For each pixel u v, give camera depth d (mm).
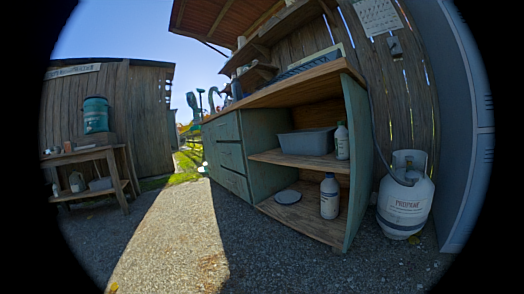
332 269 385
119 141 1109
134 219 756
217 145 1282
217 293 316
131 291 183
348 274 332
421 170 407
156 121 2205
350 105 383
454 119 262
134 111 1905
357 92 478
